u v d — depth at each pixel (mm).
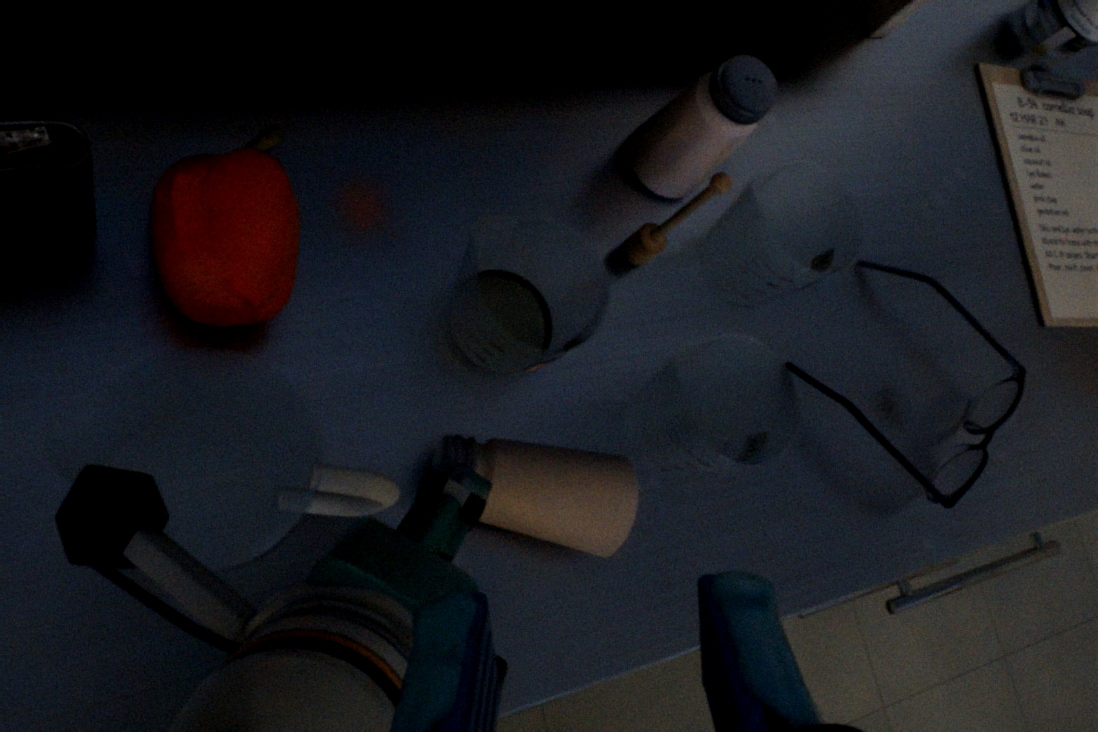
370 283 549
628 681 1461
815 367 663
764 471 623
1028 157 810
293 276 486
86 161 411
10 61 502
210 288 452
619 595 559
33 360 468
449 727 145
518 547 542
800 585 610
